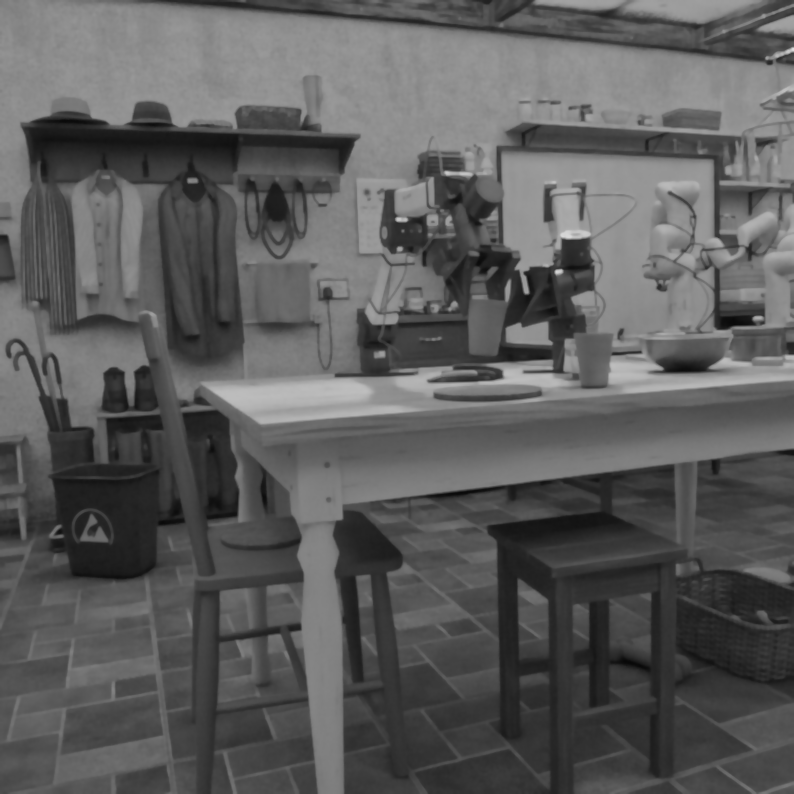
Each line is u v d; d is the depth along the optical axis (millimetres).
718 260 3402
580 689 1849
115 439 3760
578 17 4357
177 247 3599
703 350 1630
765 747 1567
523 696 1827
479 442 1306
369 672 1986
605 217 3813
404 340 3692
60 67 3532
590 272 1515
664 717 1467
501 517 3433
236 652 2132
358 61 4001
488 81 4255
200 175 3708
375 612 1496
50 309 3561
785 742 1582
